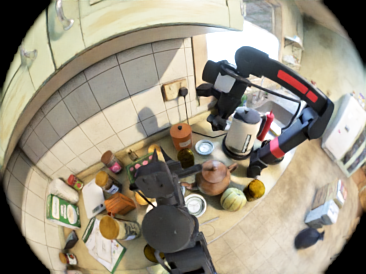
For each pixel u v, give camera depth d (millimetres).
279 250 487
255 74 176
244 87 216
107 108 405
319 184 804
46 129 226
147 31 133
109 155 455
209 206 382
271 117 447
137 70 381
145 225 98
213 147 556
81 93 292
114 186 402
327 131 1106
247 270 449
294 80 134
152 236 89
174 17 109
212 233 304
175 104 591
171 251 77
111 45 136
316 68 907
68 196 314
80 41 62
